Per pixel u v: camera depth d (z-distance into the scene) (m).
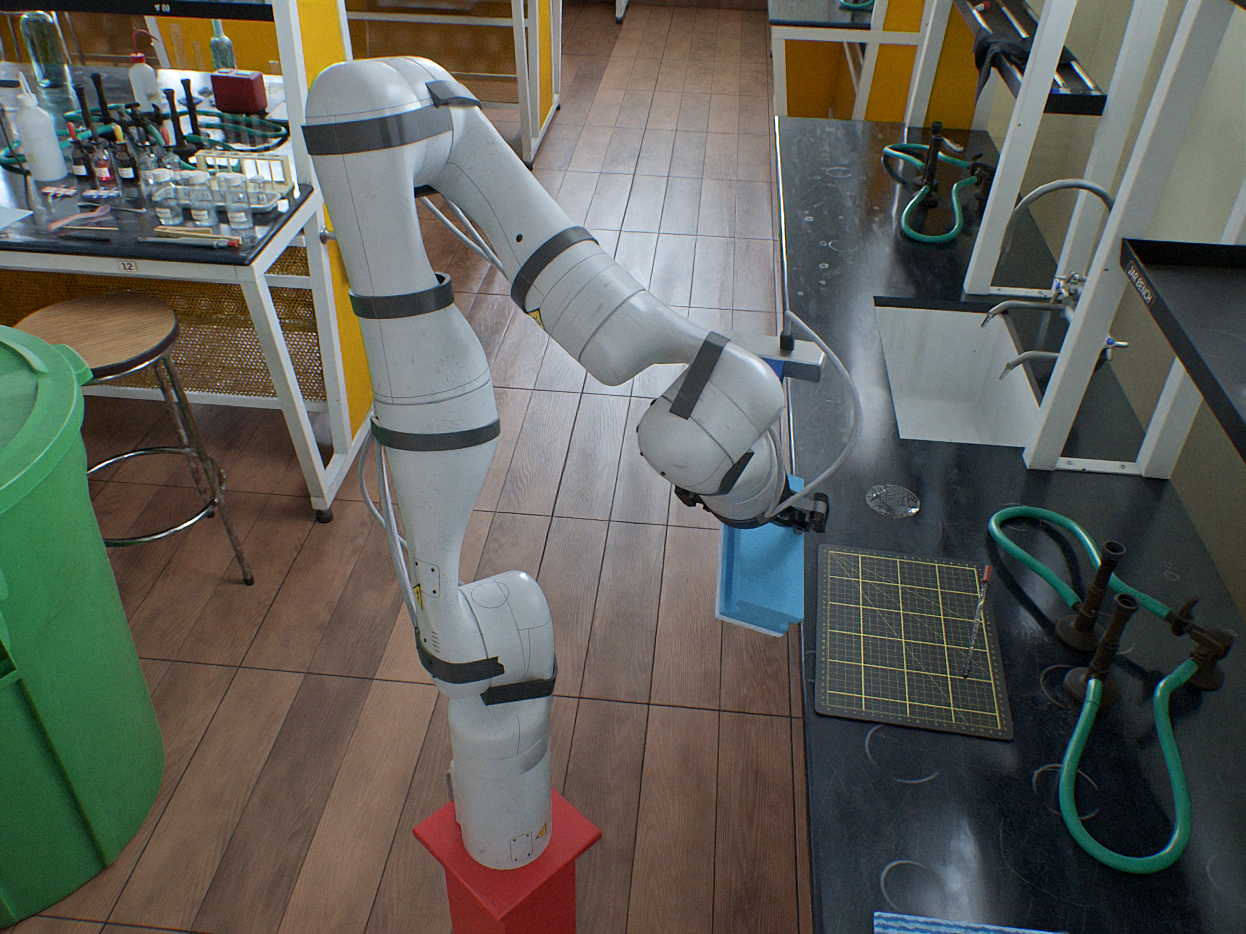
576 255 0.725
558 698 2.269
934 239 2.221
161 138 2.494
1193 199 2.186
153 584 2.529
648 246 4.089
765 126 5.221
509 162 0.768
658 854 1.972
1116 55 2.676
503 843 1.026
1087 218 1.935
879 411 1.711
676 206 4.405
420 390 0.789
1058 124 2.939
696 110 5.395
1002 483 1.562
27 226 2.215
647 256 4.018
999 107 2.928
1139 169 1.314
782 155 2.630
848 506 1.512
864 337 1.904
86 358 2.085
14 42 4.552
